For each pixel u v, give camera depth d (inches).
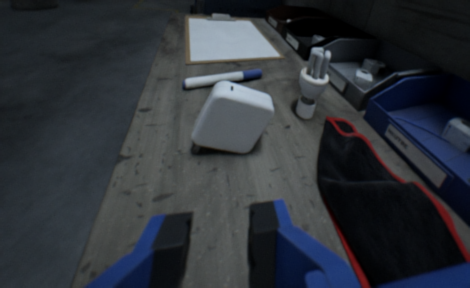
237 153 8.73
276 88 13.97
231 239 6.02
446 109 15.45
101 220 5.87
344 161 8.76
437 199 8.50
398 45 20.79
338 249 6.29
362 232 6.32
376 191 7.48
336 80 15.05
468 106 14.74
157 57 14.79
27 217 26.16
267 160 8.69
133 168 7.36
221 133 7.99
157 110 10.11
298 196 7.54
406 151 9.92
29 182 29.65
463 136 11.34
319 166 8.51
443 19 17.21
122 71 58.01
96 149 35.96
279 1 45.11
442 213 7.43
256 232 2.50
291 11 31.85
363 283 5.61
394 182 8.20
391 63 20.60
